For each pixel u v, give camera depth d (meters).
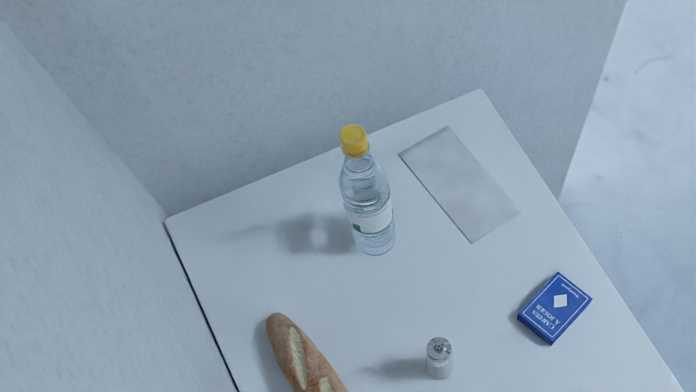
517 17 0.875
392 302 0.781
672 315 1.579
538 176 0.844
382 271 0.795
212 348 0.734
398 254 0.803
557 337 0.751
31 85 0.541
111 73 0.651
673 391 0.751
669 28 1.878
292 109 0.823
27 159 0.440
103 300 0.449
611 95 1.795
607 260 1.625
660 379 0.756
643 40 1.861
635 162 1.723
